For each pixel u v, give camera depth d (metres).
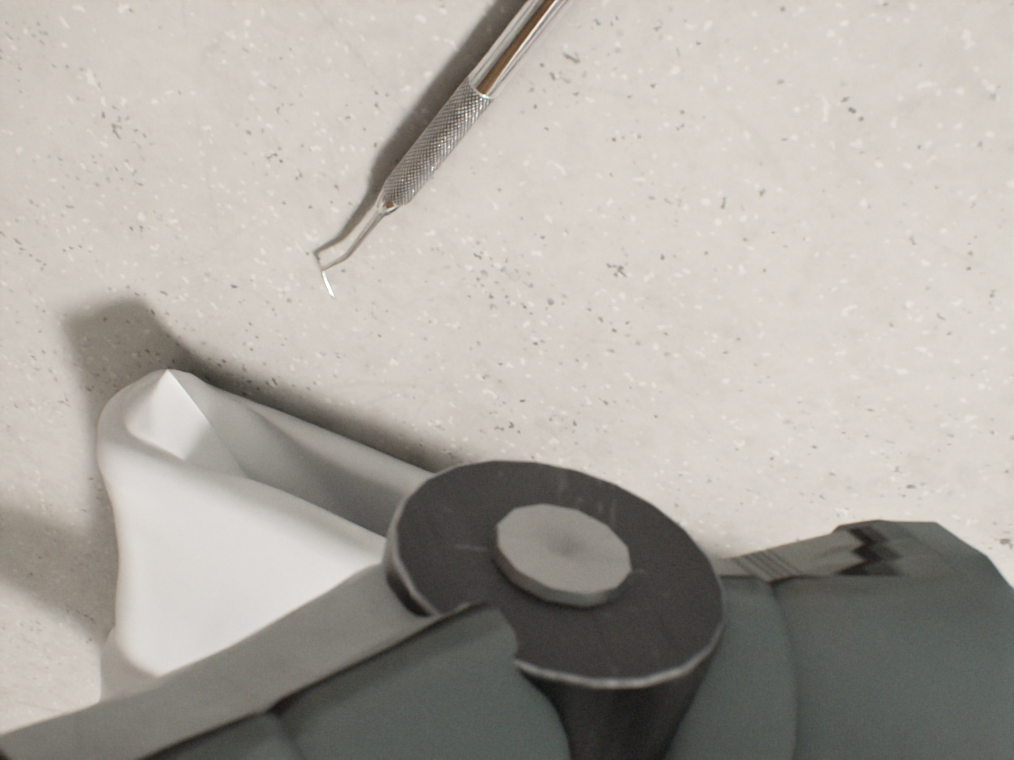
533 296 0.268
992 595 0.055
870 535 0.058
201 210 0.285
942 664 0.052
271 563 0.301
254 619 0.319
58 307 0.324
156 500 0.304
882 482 0.269
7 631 0.451
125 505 0.313
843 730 0.050
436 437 0.308
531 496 0.052
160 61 0.261
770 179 0.231
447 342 0.285
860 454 0.266
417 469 0.313
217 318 0.307
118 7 0.256
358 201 0.267
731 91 0.222
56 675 0.461
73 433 0.359
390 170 0.259
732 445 0.276
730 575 0.051
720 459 0.280
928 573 0.055
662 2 0.216
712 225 0.241
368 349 0.296
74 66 0.270
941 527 0.060
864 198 0.227
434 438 0.308
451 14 0.231
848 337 0.247
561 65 0.230
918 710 0.051
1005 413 0.247
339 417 0.315
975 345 0.239
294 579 0.301
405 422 0.308
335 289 0.286
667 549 0.051
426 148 0.244
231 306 0.302
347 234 0.274
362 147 0.257
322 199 0.270
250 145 0.267
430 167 0.247
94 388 0.342
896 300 0.238
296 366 0.308
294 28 0.244
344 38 0.242
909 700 0.051
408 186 0.252
